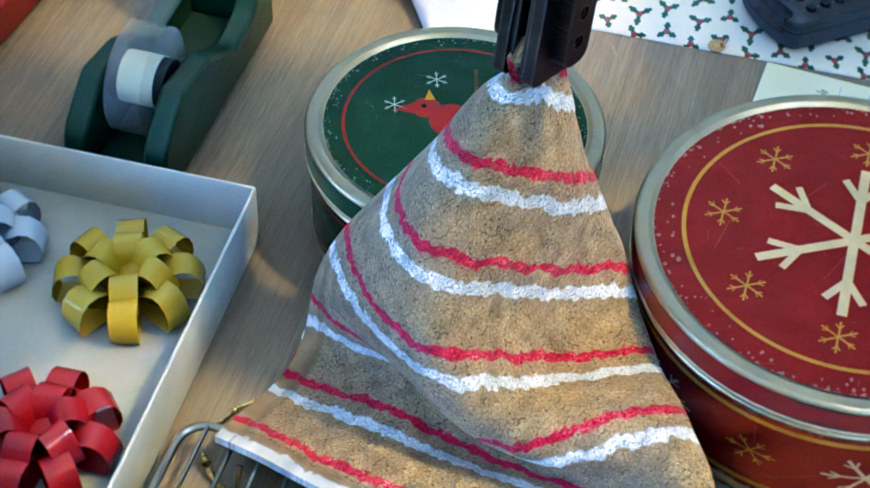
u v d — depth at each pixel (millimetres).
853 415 655
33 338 761
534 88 614
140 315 770
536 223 654
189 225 814
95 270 759
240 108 879
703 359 679
